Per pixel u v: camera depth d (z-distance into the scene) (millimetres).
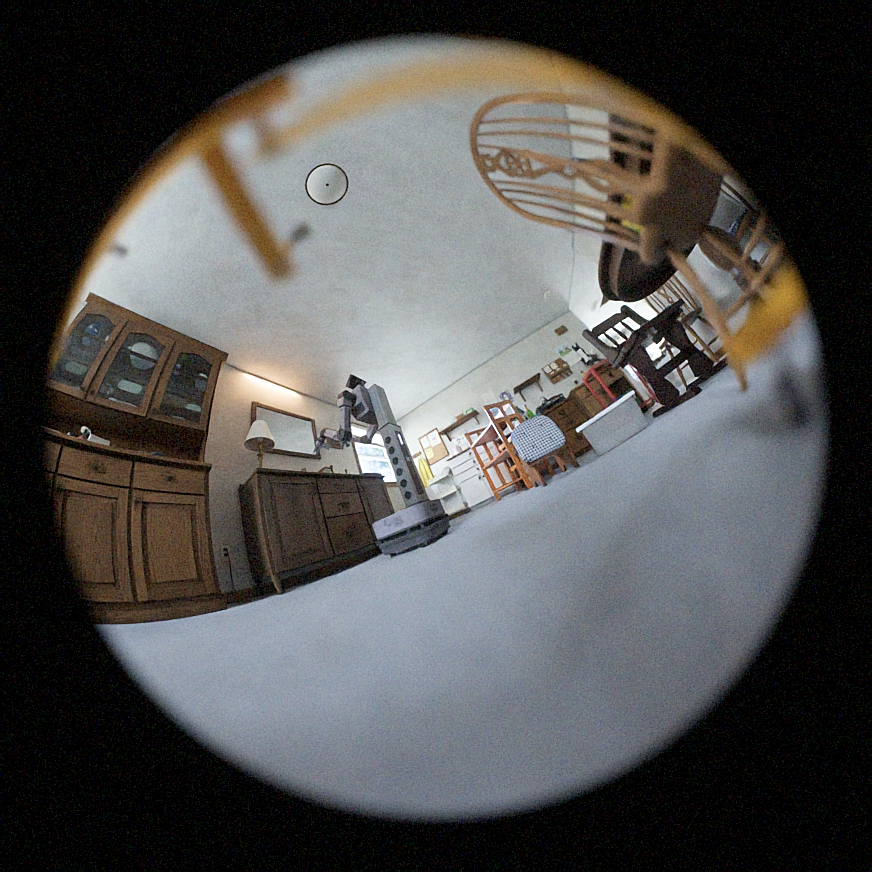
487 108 212
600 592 130
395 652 168
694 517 118
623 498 301
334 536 1459
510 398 3447
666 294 1129
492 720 56
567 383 3084
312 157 655
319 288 1575
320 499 1545
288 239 250
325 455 2428
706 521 99
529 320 3165
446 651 148
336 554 1378
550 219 503
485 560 409
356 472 2772
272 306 1481
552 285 2595
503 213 1498
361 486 2057
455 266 1923
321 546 1321
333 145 636
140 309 664
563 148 864
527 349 3489
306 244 1197
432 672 120
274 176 648
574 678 64
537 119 184
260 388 1968
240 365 1761
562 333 3240
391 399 3620
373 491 2181
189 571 536
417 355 2938
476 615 200
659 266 729
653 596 84
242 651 181
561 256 2143
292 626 315
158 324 774
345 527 1602
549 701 56
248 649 191
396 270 1744
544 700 58
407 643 183
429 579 438
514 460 1905
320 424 2618
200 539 672
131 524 364
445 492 3206
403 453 1485
